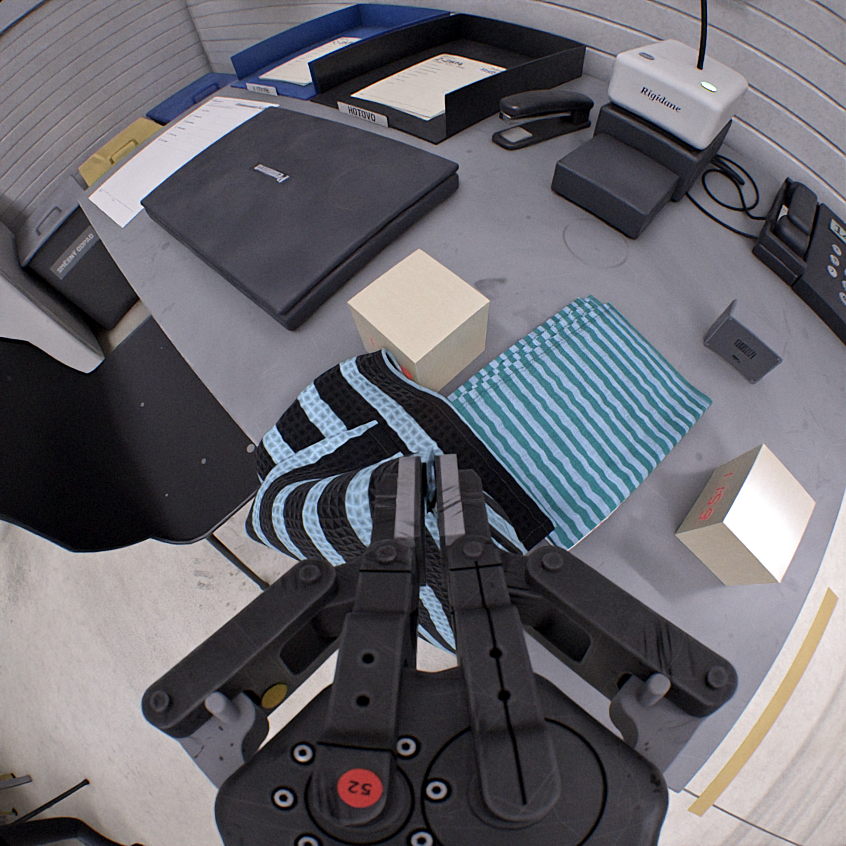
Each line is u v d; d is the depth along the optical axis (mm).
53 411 499
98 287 1135
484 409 285
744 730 699
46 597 941
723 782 642
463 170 391
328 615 93
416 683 70
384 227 334
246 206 346
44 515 348
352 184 342
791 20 185
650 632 72
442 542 106
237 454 595
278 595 88
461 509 112
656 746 56
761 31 235
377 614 80
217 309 346
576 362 294
